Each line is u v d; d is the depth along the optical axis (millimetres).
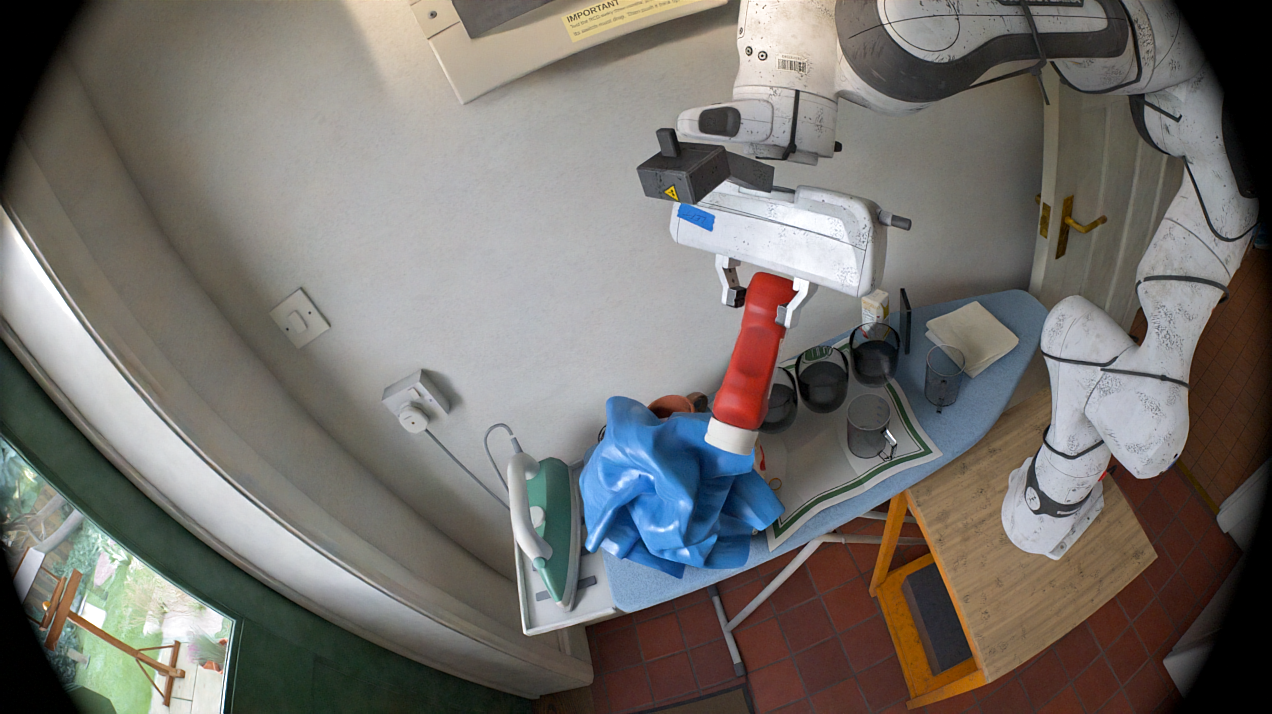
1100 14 129
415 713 835
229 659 472
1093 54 149
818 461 683
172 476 459
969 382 653
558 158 597
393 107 497
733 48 538
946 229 794
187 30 309
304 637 669
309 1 367
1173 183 862
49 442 282
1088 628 726
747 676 1172
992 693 785
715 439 437
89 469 349
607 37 436
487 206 615
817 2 262
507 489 880
